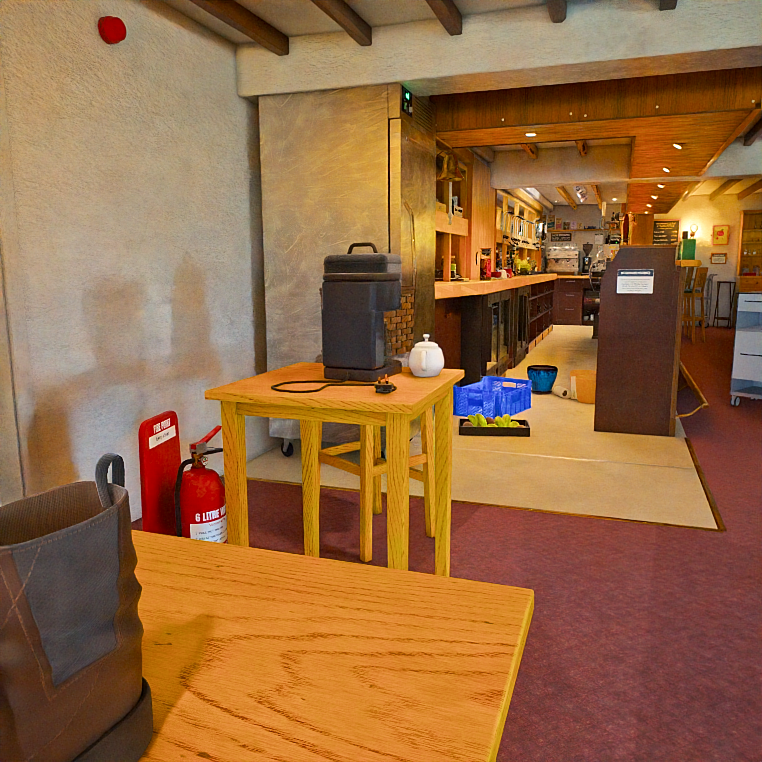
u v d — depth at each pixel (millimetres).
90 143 2547
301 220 3530
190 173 3145
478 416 4373
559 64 2966
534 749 1516
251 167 3654
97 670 426
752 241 11499
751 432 4381
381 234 3399
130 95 2740
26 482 2324
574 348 8888
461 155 5403
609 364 4331
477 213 6228
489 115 3950
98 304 2628
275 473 3554
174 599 688
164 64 2928
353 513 2975
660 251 4128
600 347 4333
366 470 2439
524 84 3285
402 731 491
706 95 3571
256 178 3709
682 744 1530
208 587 713
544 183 6584
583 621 2061
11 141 2224
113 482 473
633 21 2839
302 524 2851
